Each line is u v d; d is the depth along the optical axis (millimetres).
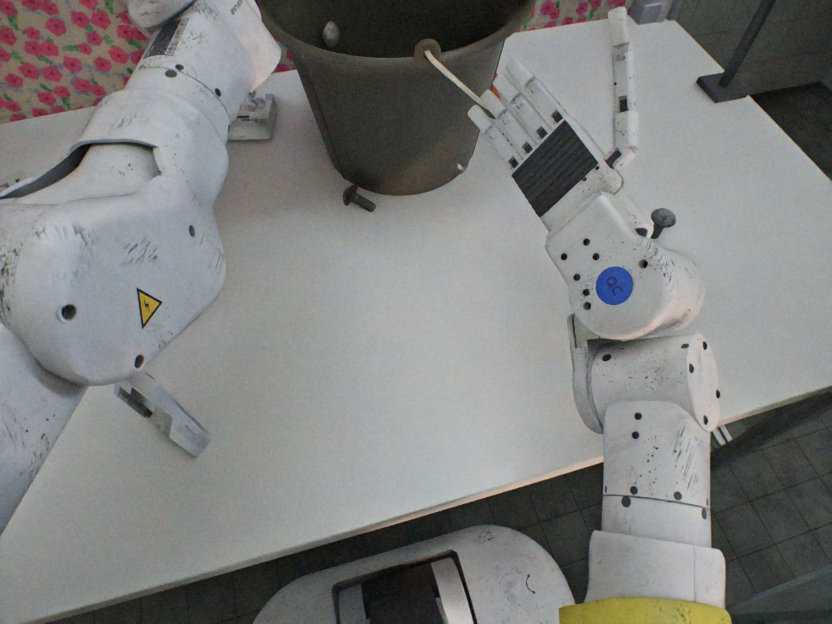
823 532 1169
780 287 641
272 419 555
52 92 799
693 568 339
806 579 1013
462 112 616
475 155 767
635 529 360
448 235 687
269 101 790
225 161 374
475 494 514
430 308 627
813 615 680
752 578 1121
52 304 211
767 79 1959
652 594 333
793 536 1165
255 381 578
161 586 476
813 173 746
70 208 225
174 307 287
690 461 367
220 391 572
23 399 217
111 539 492
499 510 1202
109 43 764
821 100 1988
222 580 1127
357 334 609
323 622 761
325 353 596
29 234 213
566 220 432
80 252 220
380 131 607
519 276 651
